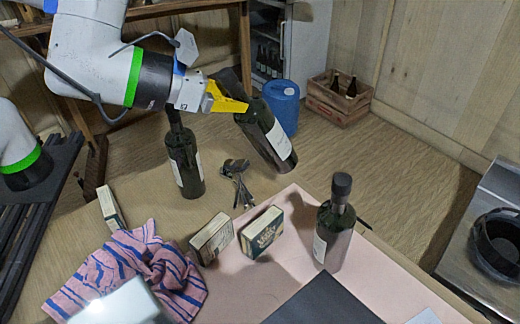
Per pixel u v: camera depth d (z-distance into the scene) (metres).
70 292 0.630
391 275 0.672
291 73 2.222
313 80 2.313
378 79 2.206
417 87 1.987
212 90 0.580
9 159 0.729
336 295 0.316
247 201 0.810
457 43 1.640
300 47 2.132
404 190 1.797
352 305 0.308
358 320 0.296
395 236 1.565
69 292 0.630
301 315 0.301
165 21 2.062
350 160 1.989
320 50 2.297
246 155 0.971
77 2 0.385
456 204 1.708
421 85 1.957
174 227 0.774
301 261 0.705
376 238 0.747
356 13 2.070
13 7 1.418
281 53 2.057
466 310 0.601
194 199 0.842
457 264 1.198
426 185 1.823
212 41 2.331
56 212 1.670
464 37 1.592
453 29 1.619
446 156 2.014
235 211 0.813
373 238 0.747
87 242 0.733
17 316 0.585
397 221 1.634
